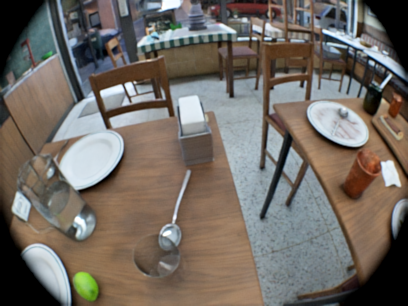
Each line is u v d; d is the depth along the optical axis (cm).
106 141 53.2
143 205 38.0
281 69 270.6
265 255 90.3
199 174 43.0
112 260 28.6
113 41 180.6
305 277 74.8
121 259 28.9
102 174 42.8
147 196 39.6
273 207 112.5
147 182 42.5
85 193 40.8
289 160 139.0
